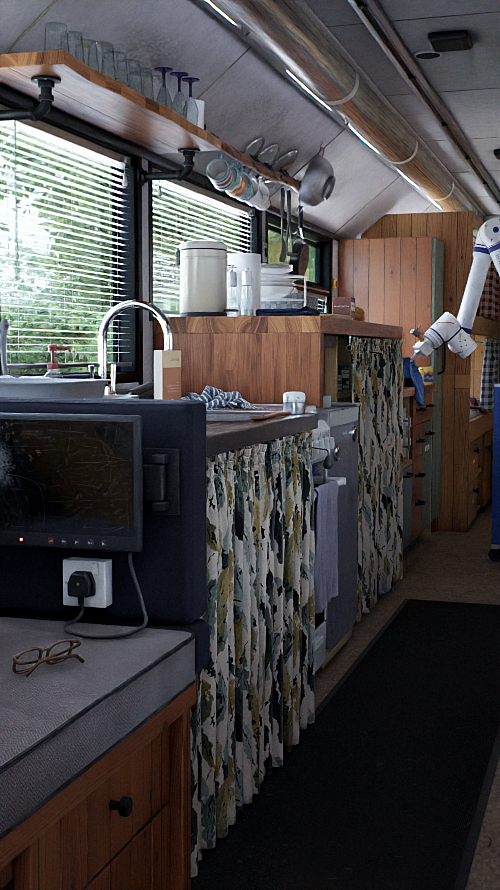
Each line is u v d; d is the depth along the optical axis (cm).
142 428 208.5
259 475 275.0
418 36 377.1
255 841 251.0
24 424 207.9
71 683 171.5
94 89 288.7
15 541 210.2
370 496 456.5
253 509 268.5
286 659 300.5
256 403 383.3
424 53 395.0
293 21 338.7
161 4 309.5
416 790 280.4
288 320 377.8
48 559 216.1
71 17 286.2
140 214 378.9
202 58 353.0
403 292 650.4
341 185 574.9
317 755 304.4
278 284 460.7
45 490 207.6
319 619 371.4
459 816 264.9
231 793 255.4
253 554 269.2
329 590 349.5
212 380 387.2
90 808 183.5
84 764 162.1
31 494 208.5
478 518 746.1
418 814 265.9
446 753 306.3
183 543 207.9
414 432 588.6
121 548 204.1
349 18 356.9
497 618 462.2
